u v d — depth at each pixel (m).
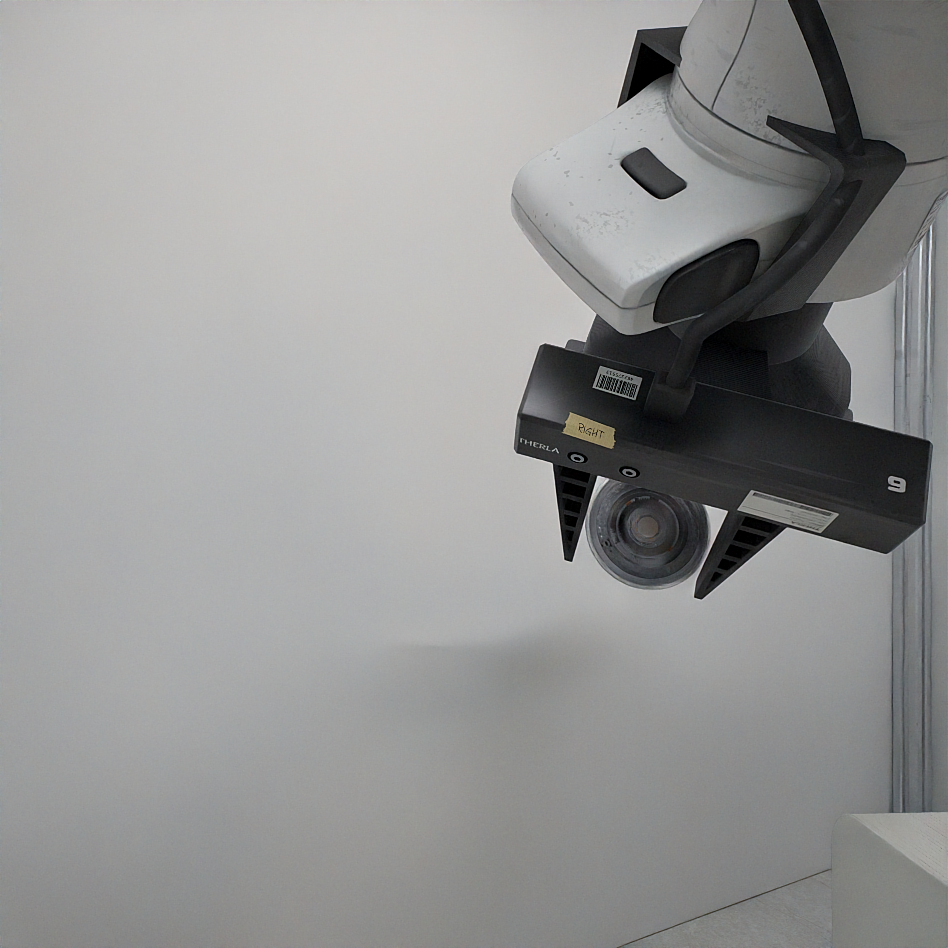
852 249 0.256
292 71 0.433
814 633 0.651
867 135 0.230
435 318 0.477
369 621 0.458
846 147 0.223
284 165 0.431
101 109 0.387
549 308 0.518
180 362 0.406
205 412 0.412
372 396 0.457
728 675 0.602
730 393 0.281
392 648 0.465
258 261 0.425
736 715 0.607
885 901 0.350
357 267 0.452
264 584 0.428
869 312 0.682
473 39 0.488
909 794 0.690
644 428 0.275
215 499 0.415
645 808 0.562
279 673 0.432
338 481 0.448
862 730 0.681
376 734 0.461
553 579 0.522
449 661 0.484
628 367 0.285
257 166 0.424
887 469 0.269
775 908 0.602
